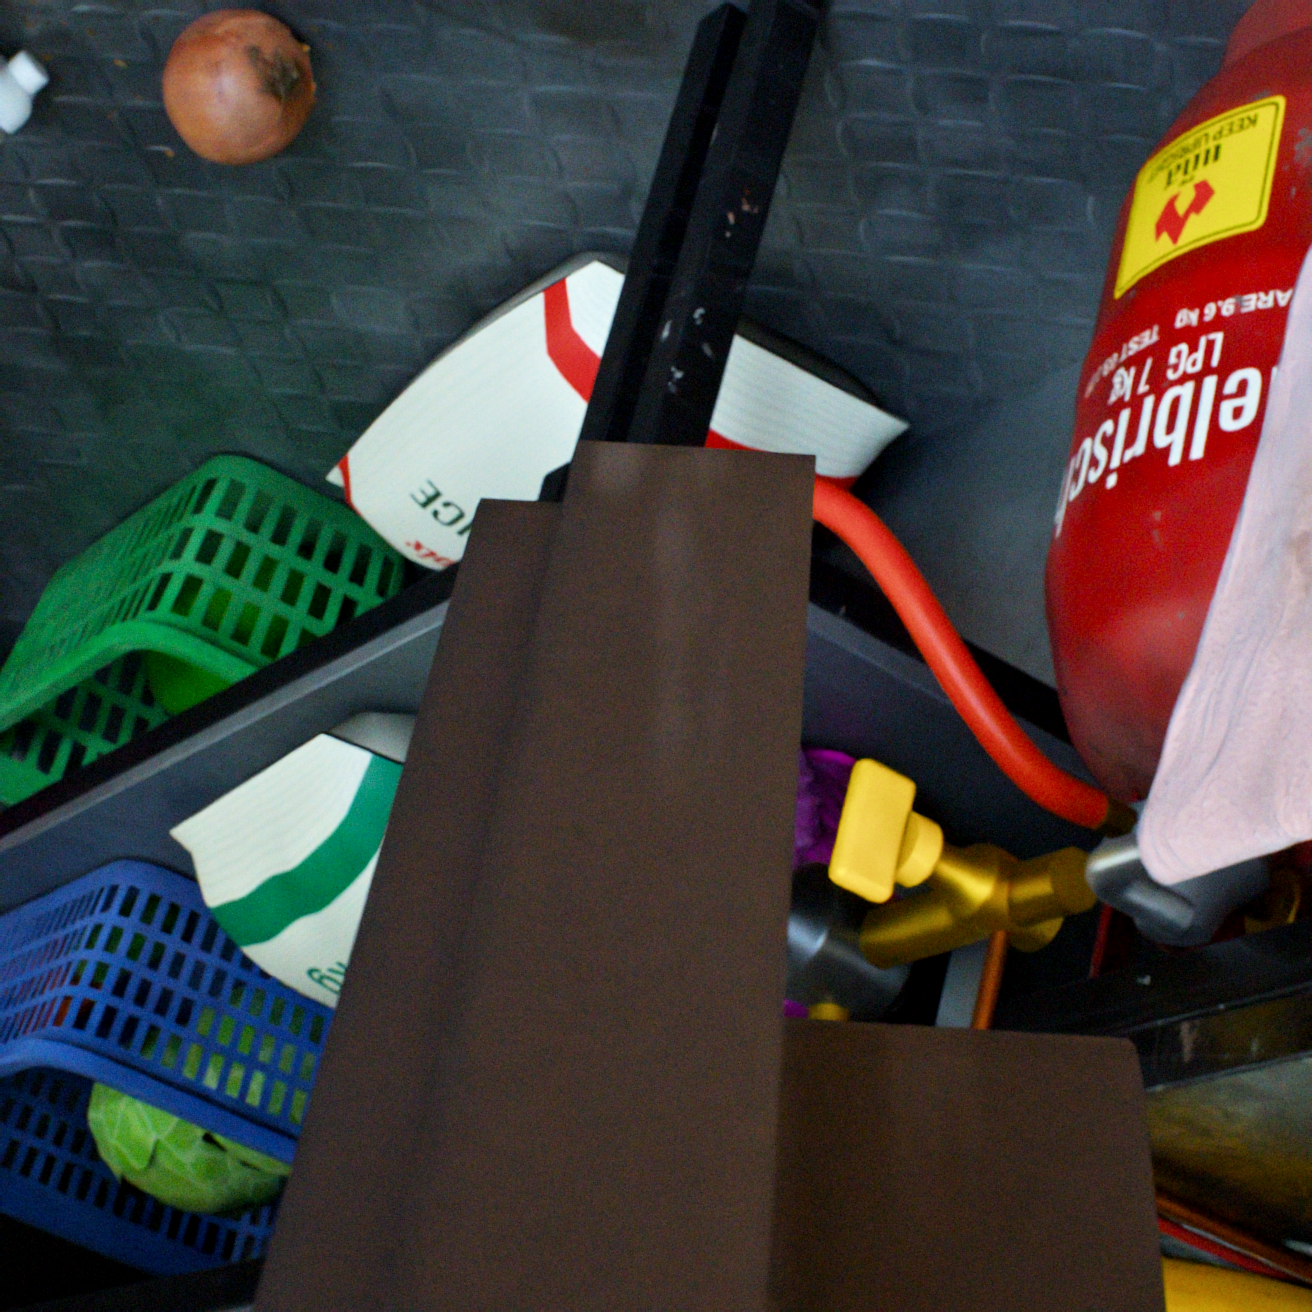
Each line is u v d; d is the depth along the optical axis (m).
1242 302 1.284
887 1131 0.062
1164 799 0.887
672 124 1.514
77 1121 2.196
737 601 0.064
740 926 0.053
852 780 0.944
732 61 1.518
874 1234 0.059
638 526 0.067
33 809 1.948
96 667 2.001
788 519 0.067
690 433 1.390
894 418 1.772
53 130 1.763
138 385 1.996
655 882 0.054
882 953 1.001
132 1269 2.650
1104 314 1.380
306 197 1.765
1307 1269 0.990
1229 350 1.276
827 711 1.526
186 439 2.044
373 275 1.820
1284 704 0.859
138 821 1.864
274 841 1.663
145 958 1.885
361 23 1.612
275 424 1.999
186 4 1.631
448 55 1.619
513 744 0.058
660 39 1.566
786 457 0.071
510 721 0.062
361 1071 0.051
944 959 1.757
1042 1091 0.064
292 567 2.028
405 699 1.628
